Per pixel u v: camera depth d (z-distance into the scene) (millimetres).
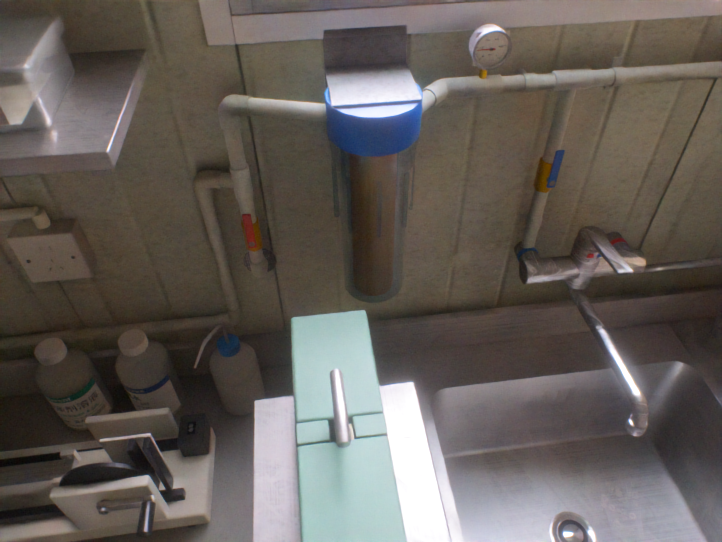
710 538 982
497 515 1028
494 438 1098
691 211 923
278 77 672
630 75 690
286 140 732
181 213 790
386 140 609
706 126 807
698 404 991
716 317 1080
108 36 614
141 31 615
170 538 792
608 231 930
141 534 677
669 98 765
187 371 983
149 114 682
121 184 746
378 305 982
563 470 1089
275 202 799
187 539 791
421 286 963
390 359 1015
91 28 606
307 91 689
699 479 1000
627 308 1025
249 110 644
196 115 691
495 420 1055
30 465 770
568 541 991
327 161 763
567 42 689
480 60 644
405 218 852
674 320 1072
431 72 693
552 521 1018
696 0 671
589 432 1131
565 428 1108
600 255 823
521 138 779
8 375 927
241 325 971
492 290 995
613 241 891
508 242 917
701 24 697
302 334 631
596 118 772
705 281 1059
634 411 742
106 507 697
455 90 669
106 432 825
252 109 642
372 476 510
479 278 968
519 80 677
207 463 825
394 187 702
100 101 535
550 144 749
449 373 991
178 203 778
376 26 642
